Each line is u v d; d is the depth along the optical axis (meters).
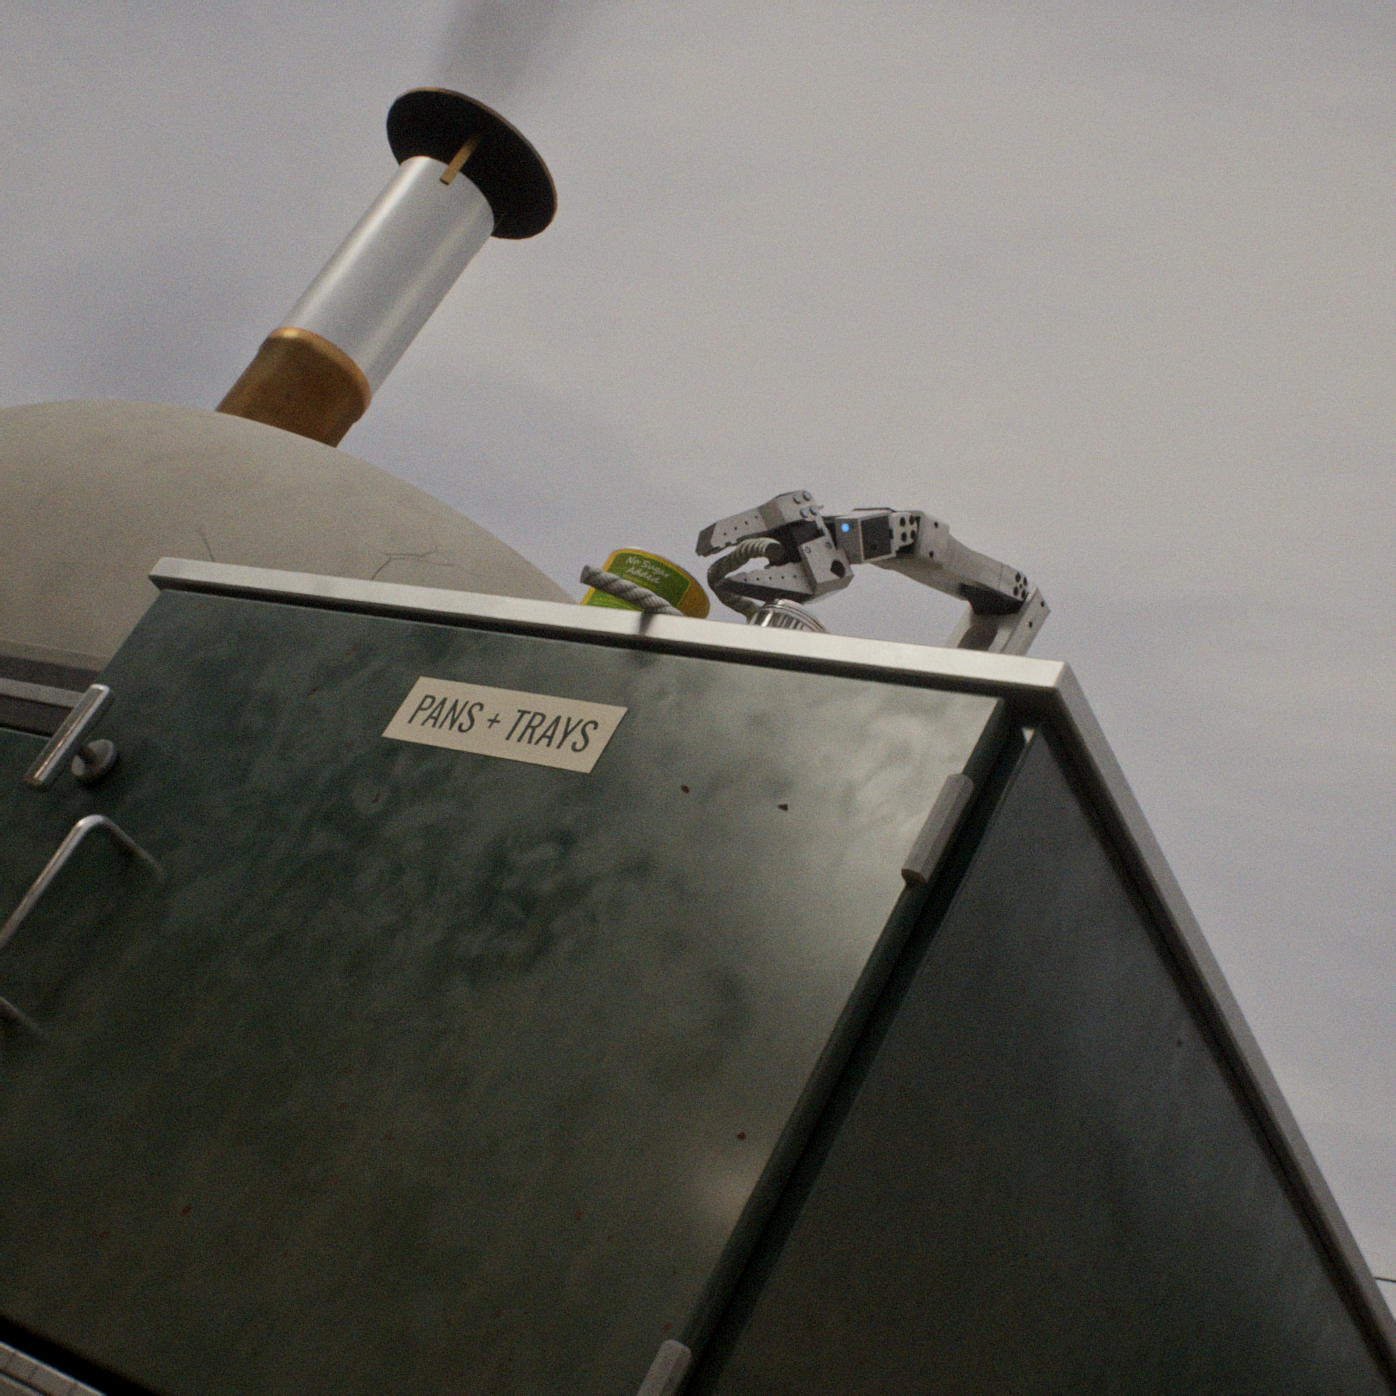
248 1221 1.047
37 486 2.007
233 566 1.426
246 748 1.292
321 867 1.192
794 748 1.090
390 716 1.250
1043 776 1.063
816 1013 0.976
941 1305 1.043
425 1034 1.075
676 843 1.083
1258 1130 1.340
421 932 1.123
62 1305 1.066
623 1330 0.913
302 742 1.271
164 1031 1.162
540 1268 0.953
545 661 1.220
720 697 1.138
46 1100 1.168
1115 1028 1.161
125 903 1.247
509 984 1.072
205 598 1.416
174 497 1.996
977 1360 1.079
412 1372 0.947
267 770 1.269
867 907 1.002
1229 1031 1.257
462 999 1.079
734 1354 0.906
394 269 3.115
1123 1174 1.190
